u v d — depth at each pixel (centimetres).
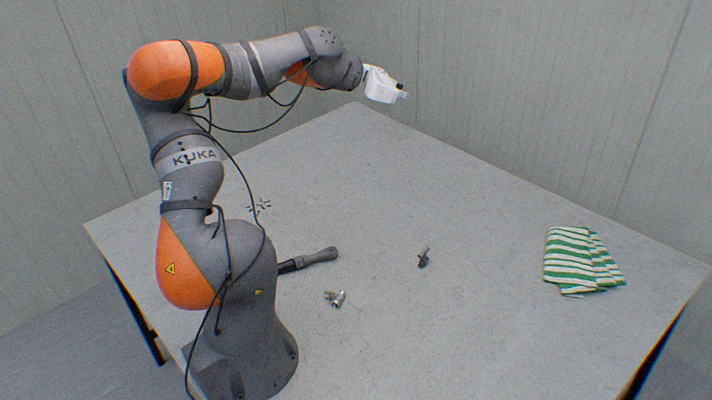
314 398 116.3
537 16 191.5
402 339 128.1
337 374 121.0
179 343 130.9
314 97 317.4
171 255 95.5
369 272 147.7
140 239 165.5
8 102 203.1
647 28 165.0
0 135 206.1
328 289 143.2
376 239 159.2
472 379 118.0
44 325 246.3
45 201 229.7
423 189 179.4
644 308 132.0
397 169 190.5
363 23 266.9
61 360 229.2
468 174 185.4
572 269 139.9
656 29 163.1
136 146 248.6
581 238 148.7
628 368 118.3
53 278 248.2
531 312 132.8
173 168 99.1
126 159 247.9
